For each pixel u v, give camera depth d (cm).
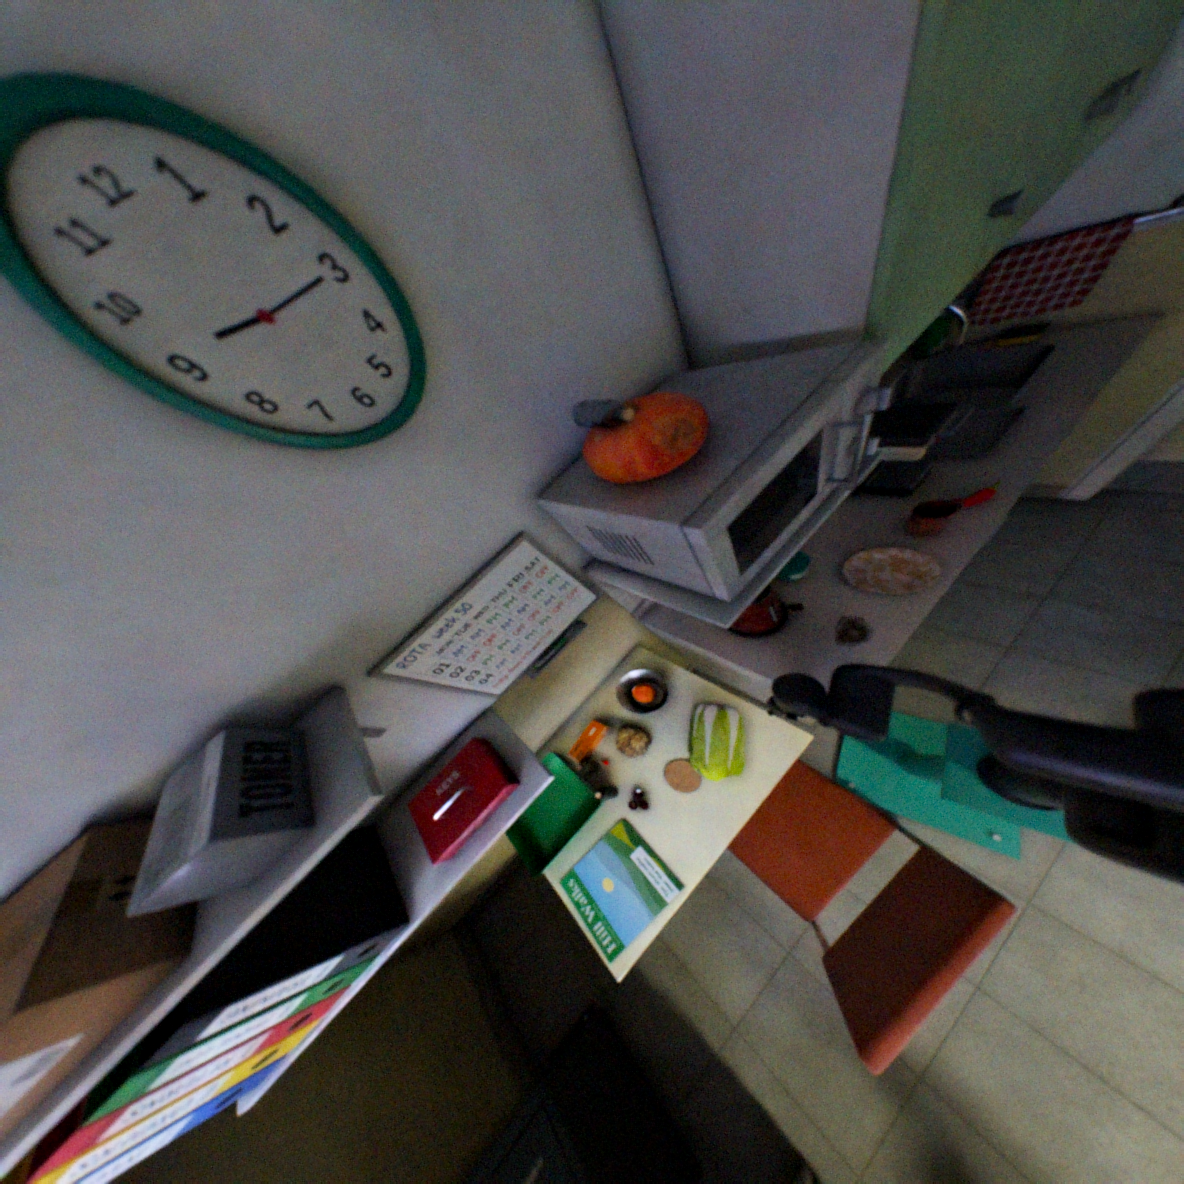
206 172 26.9
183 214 27.2
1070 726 33.3
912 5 29.0
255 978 46.4
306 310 33.7
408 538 53.2
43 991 30.4
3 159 22.1
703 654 106.9
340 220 31.7
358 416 40.3
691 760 86.1
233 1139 78.7
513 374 50.8
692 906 125.4
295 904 57.0
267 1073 58.4
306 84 28.8
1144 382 107.3
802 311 52.9
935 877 64.2
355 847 72.5
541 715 106.0
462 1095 104.4
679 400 41.2
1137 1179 70.7
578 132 41.5
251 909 37.2
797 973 105.7
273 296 32.0
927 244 46.6
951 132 37.5
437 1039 113.3
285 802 40.8
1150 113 72.5
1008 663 126.2
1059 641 123.6
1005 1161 77.2
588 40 38.1
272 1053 58.3
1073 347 99.7
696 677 106.5
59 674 37.1
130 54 24.1
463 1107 102.2
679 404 40.6
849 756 129.8
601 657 111.4
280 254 31.1
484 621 70.3
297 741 50.6
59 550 33.0
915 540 87.1
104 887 38.5
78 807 44.1
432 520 54.2
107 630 37.7
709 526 39.2
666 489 45.6
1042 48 40.3
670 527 42.1
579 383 58.2
